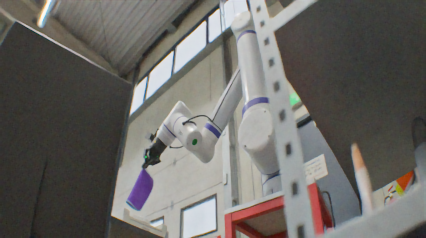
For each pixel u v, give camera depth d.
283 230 1.106
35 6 5.380
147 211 3.923
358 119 0.652
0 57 0.433
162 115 4.978
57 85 0.525
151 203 3.931
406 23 0.421
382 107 0.616
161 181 3.973
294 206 0.301
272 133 0.884
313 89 0.573
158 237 1.205
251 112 0.976
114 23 6.391
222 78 4.067
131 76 7.374
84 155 0.518
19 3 5.017
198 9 5.897
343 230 0.246
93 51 6.778
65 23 6.186
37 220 0.396
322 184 2.304
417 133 0.714
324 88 0.570
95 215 0.486
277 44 0.488
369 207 0.281
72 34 6.282
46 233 0.400
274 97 0.398
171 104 4.893
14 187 0.371
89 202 0.488
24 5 5.156
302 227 0.281
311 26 0.455
